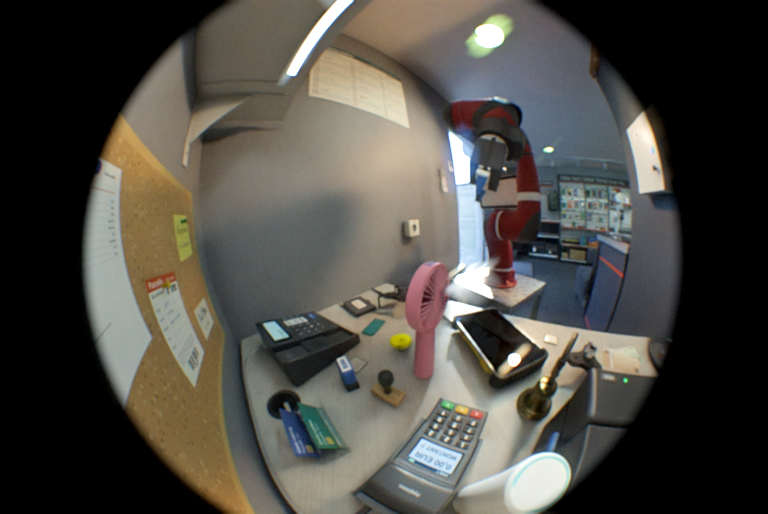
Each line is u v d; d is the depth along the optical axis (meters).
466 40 0.404
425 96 0.924
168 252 0.113
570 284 1.635
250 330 0.420
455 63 0.651
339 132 0.558
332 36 0.128
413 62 0.698
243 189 0.377
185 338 0.108
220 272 0.355
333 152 0.558
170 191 0.114
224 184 0.333
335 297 0.636
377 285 0.780
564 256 2.450
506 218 0.610
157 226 0.086
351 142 0.602
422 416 0.193
